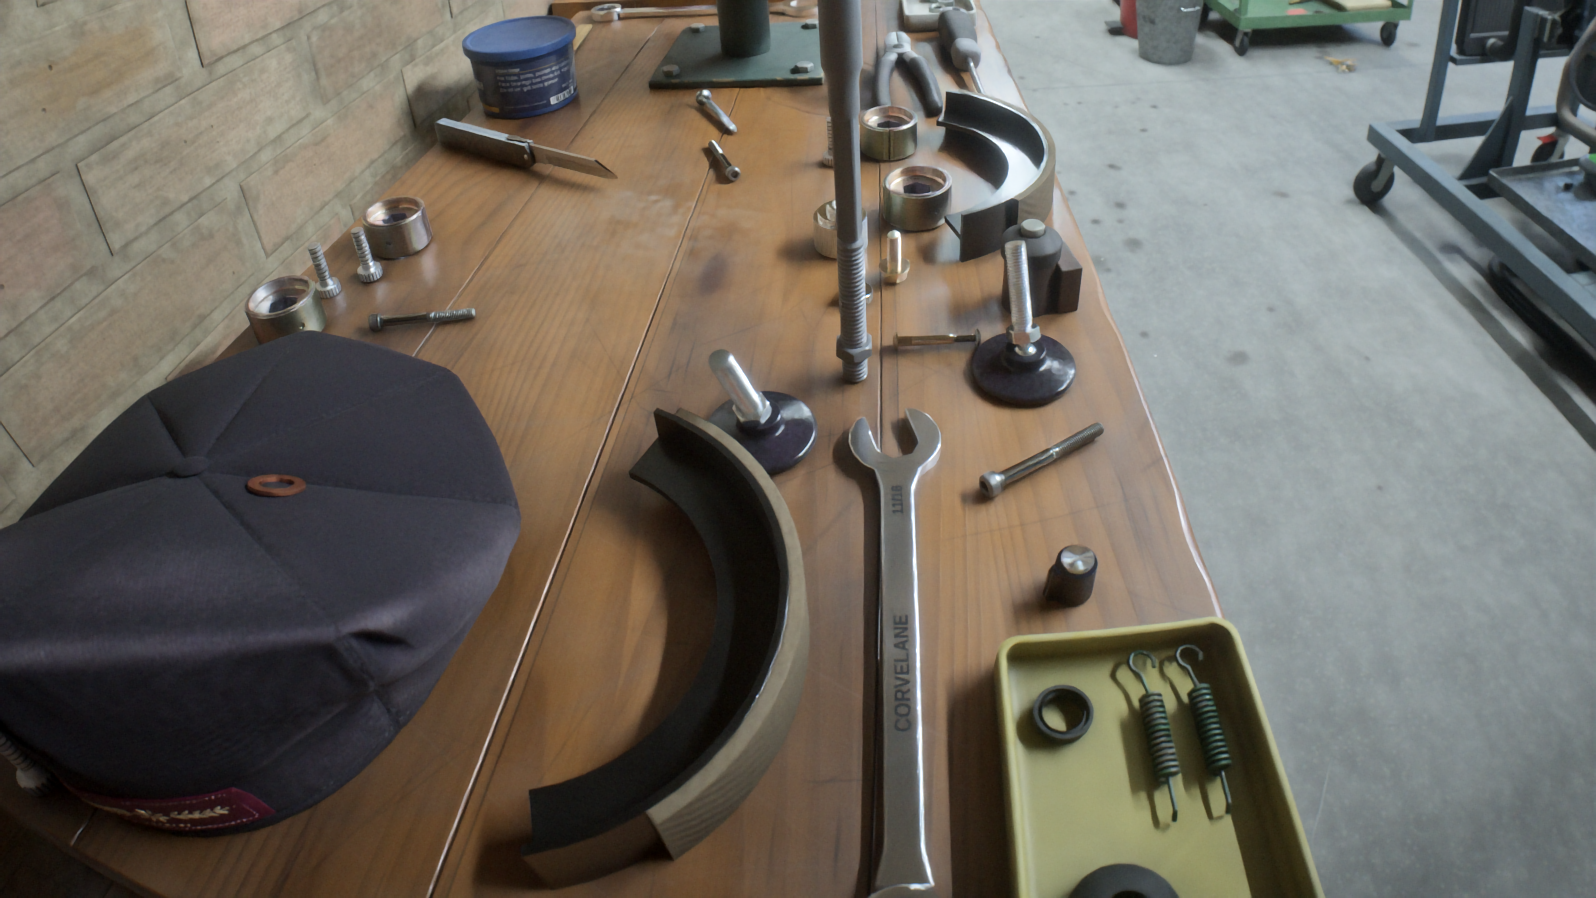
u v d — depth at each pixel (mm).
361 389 283
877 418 331
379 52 664
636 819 149
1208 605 215
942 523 271
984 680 205
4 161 303
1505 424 1020
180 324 409
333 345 316
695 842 159
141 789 125
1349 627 783
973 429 317
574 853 142
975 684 204
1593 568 715
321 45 583
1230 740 166
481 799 170
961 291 414
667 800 153
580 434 330
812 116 650
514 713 200
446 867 148
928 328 387
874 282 430
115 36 384
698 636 231
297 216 537
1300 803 584
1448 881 442
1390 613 781
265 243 499
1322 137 2126
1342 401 1185
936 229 475
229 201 470
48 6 339
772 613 224
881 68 700
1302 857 121
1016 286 345
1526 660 639
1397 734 621
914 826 158
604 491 298
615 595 248
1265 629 820
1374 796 561
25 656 107
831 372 363
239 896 128
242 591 154
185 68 440
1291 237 1693
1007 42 3171
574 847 141
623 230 501
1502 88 2228
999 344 360
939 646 220
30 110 322
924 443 305
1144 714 177
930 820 163
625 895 145
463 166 599
